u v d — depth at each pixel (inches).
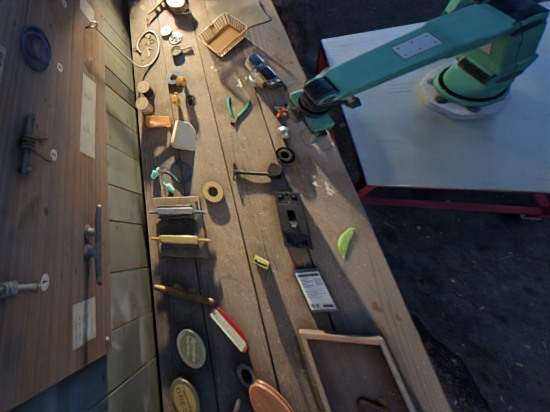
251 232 38.29
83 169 36.01
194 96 50.67
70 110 37.05
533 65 33.98
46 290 25.76
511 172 31.53
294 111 30.66
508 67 26.74
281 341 32.57
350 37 45.43
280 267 35.27
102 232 35.93
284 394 30.79
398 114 38.51
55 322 25.67
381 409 26.77
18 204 25.62
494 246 46.39
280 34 47.46
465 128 34.74
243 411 31.84
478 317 44.43
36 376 22.60
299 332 30.88
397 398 26.80
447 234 49.43
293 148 39.77
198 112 49.28
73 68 40.62
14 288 21.91
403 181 35.62
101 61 49.67
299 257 34.74
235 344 33.04
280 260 35.55
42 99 32.63
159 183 47.68
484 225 47.78
